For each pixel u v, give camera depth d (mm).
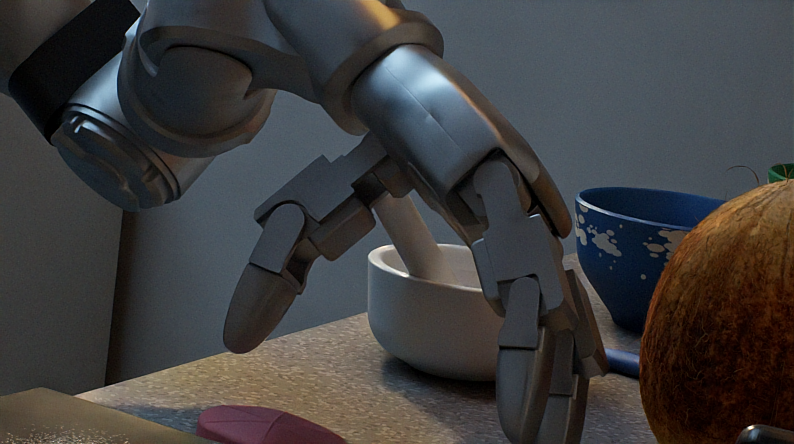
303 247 841
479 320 1028
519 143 798
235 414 863
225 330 832
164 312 2528
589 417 1024
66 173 2394
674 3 2185
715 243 891
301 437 843
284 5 854
